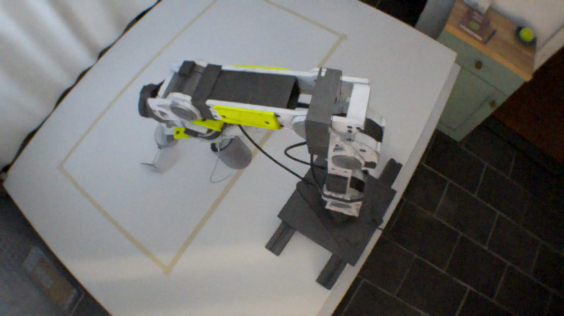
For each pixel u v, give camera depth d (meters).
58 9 0.768
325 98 0.350
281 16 1.060
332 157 0.415
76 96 0.968
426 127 0.895
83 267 0.763
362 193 0.598
